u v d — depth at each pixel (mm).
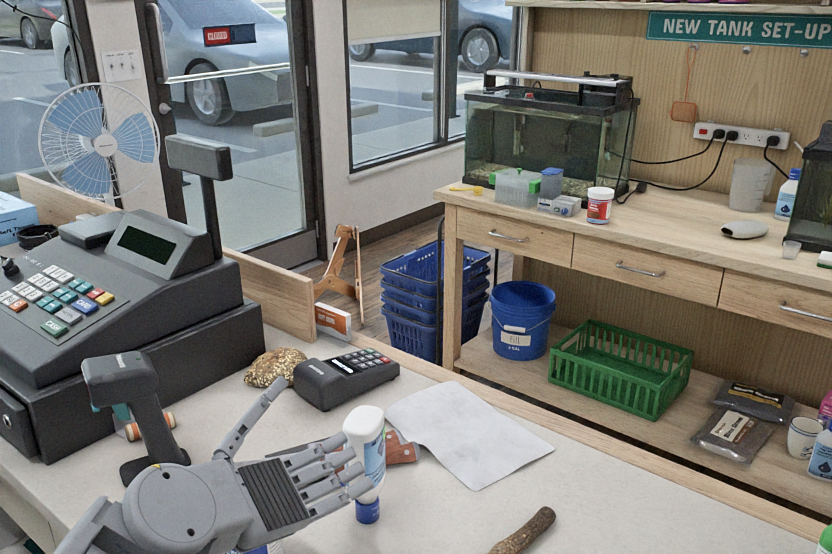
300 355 1227
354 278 3893
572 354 2623
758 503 925
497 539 871
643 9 2150
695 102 2312
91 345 1030
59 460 1019
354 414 853
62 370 1005
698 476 975
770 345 2412
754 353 2457
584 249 2133
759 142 2196
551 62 2594
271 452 1032
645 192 2366
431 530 885
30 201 1985
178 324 1139
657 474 982
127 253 1205
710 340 2546
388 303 2867
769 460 2108
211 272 1164
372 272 3969
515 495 943
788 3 2030
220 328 1184
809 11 1875
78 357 1019
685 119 2350
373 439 829
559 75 2260
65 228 1291
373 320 3421
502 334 2638
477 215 2355
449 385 1157
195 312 1159
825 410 2166
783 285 1793
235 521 614
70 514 917
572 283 2848
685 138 2371
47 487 965
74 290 1134
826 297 1736
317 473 773
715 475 2353
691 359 2442
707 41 2228
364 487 771
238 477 704
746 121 2231
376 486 862
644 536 873
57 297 1118
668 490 950
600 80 2153
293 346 1325
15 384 1001
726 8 2001
